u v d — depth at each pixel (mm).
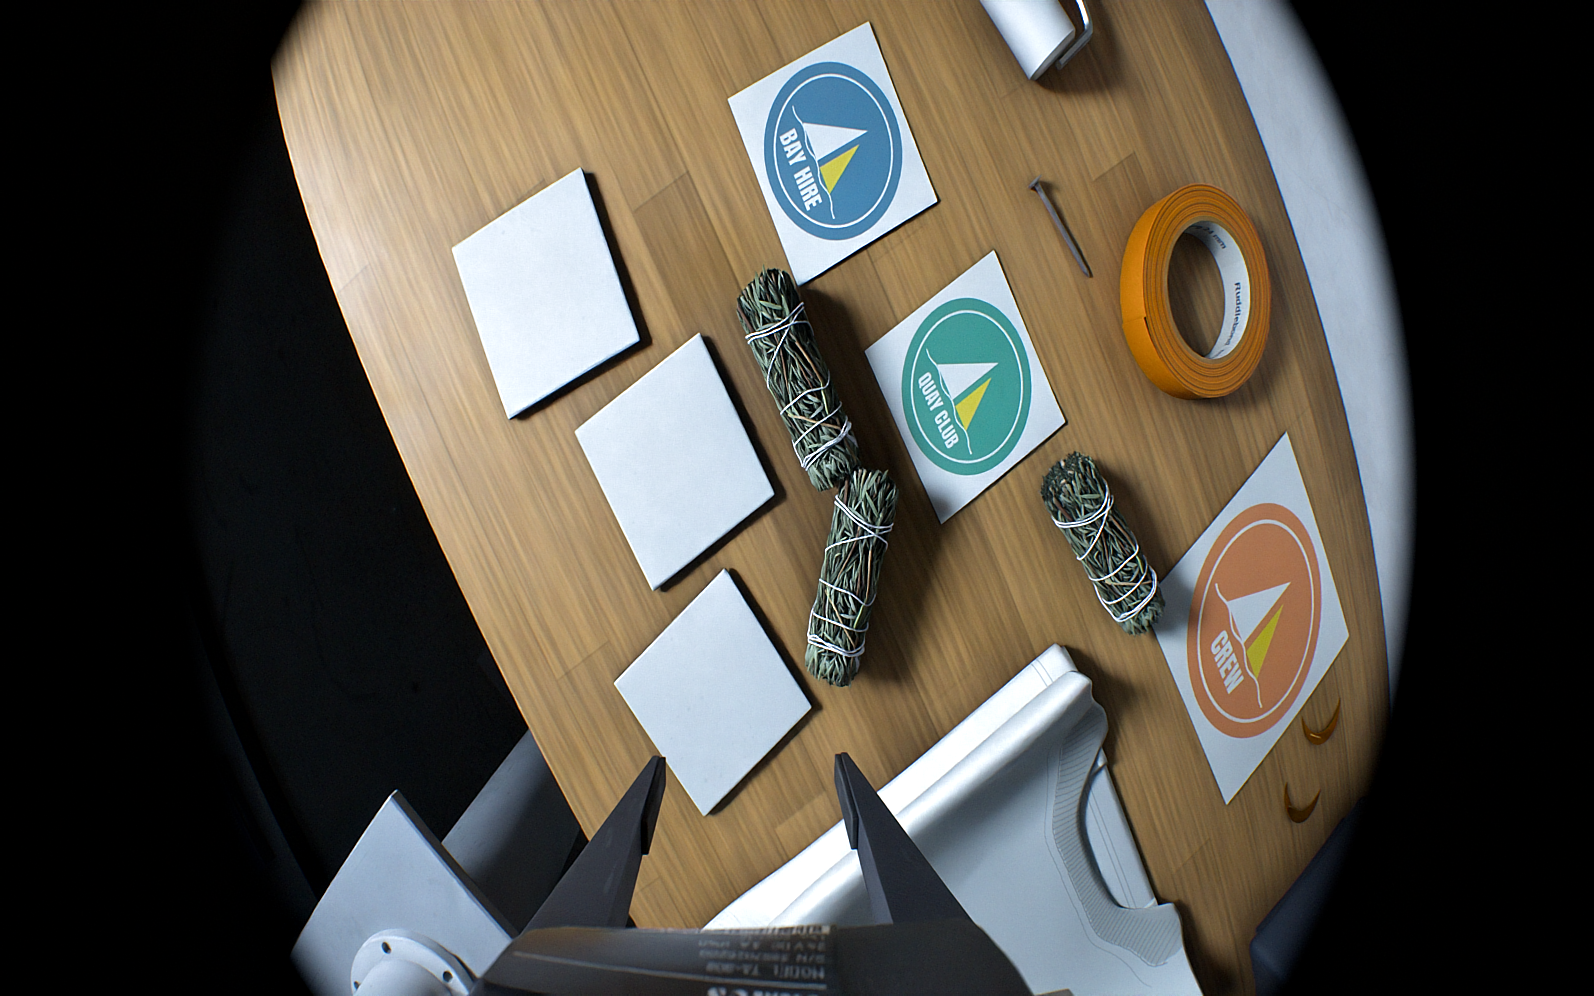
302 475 1074
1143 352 362
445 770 1133
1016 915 380
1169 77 366
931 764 363
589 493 348
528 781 607
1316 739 403
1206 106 369
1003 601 375
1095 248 367
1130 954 389
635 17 335
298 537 1080
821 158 349
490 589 346
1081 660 382
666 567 349
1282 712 399
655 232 343
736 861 369
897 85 351
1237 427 384
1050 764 368
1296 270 382
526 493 345
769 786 368
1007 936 380
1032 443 369
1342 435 394
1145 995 381
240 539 1066
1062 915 383
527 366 335
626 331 339
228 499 1058
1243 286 359
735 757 359
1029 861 378
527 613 349
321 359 1066
